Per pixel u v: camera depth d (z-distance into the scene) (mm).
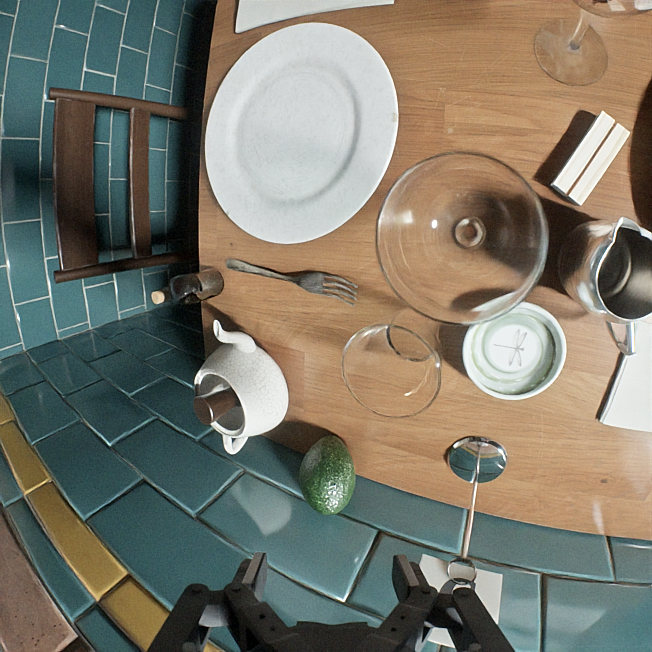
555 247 245
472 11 218
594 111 201
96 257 546
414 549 293
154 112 584
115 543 242
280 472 399
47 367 535
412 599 110
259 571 132
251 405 339
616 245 219
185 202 999
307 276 347
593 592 204
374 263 321
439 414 328
